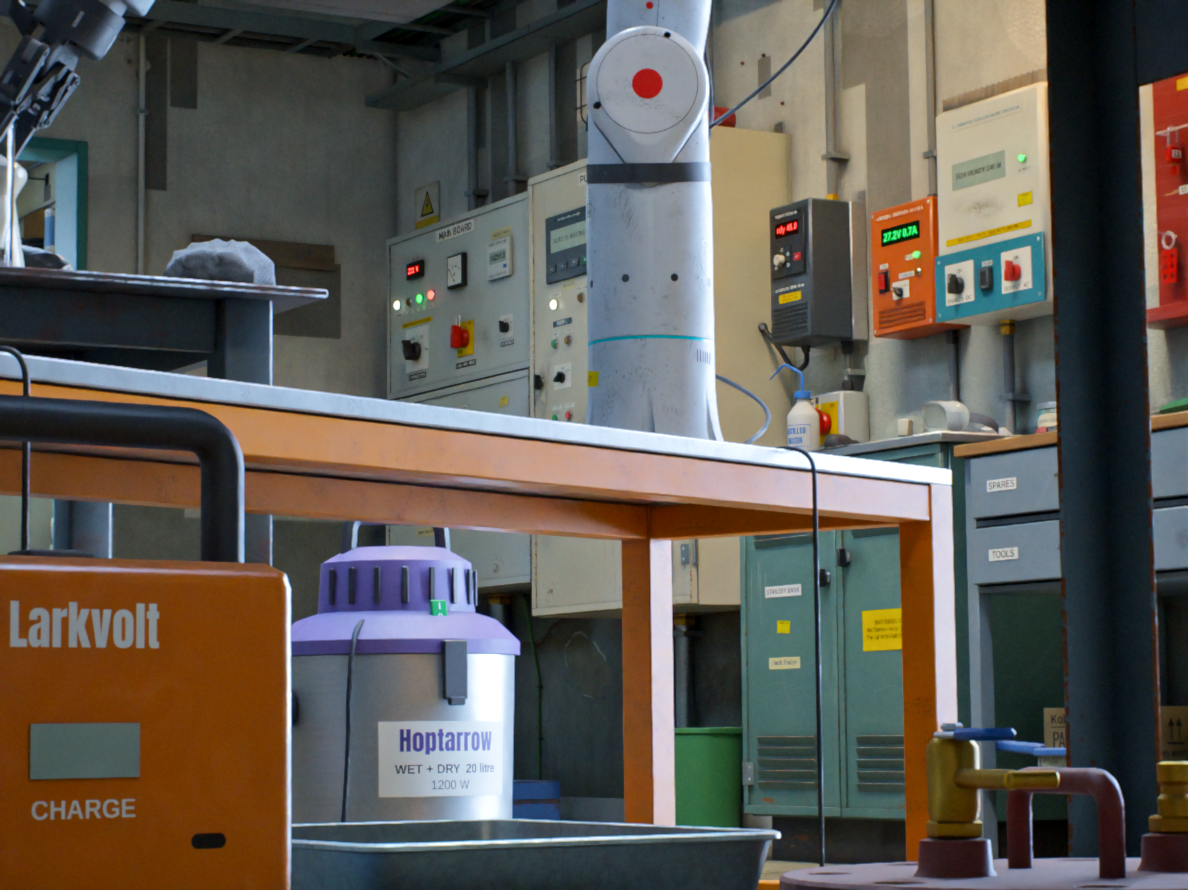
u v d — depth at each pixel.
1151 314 5.861
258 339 2.739
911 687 2.803
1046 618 5.943
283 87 9.014
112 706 0.843
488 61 8.449
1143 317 1.673
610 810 7.850
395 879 1.144
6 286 2.639
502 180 8.562
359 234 9.101
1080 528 1.679
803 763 6.221
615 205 2.748
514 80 8.441
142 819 0.846
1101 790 1.257
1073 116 1.707
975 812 1.284
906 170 6.797
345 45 8.973
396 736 3.791
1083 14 1.718
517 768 8.327
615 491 2.414
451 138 8.865
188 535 8.707
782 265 6.921
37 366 1.918
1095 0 1.722
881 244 6.684
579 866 1.184
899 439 5.954
